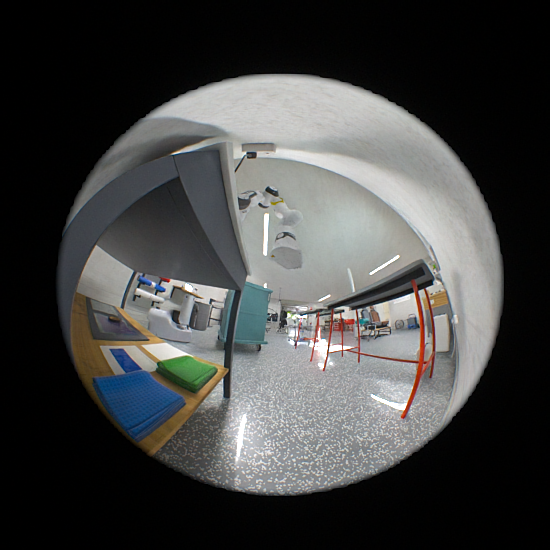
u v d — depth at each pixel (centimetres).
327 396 35.2
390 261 229.8
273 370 79.1
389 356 65.8
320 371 75.3
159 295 112.5
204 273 38.3
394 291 54.3
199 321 183.4
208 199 13.5
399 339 115.9
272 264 373.3
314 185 111.5
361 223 157.7
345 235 203.0
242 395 35.1
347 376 55.7
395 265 245.2
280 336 352.0
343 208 140.0
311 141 7.1
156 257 24.9
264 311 161.9
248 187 122.1
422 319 16.5
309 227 204.2
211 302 274.7
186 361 25.5
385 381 28.9
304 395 39.6
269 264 375.0
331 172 82.1
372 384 32.8
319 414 20.9
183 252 23.5
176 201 8.5
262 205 65.2
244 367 76.3
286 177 104.3
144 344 19.2
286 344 216.9
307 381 58.2
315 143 7.6
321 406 26.9
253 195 41.0
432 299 61.2
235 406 24.3
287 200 147.7
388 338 154.7
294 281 499.6
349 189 100.3
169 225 12.9
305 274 421.2
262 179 108.7
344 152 7.4
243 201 34.7
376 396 19.8
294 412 24.4
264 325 154.2
